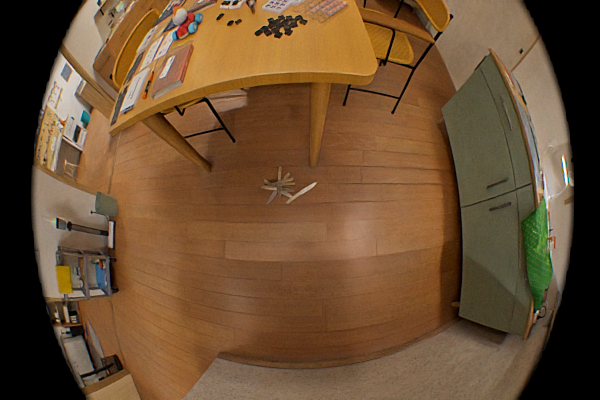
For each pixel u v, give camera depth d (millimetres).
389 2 1406
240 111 1086
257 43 311
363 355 821
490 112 490
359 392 541
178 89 297
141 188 1005
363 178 1005
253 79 303
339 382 637
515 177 358
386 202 981
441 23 402
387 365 680
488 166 569
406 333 839
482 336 454
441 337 711
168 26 360
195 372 782
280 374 718
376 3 1374
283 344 849
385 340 839
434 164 1023
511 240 376
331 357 831
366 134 1053
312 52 303
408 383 489
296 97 1098
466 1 533
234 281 910
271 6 330
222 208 979
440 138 1061
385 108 1090
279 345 847
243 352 834
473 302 603
